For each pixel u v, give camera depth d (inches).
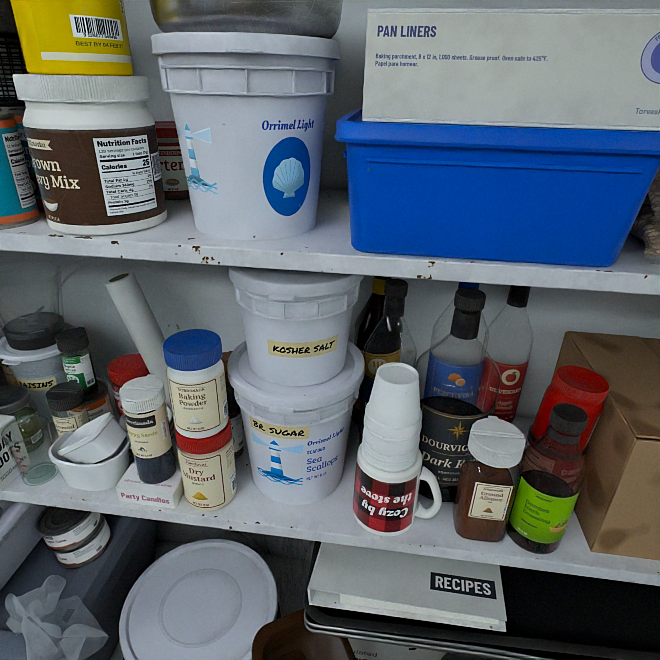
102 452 26.66
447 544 25.19
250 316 22.70
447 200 16.97
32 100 17.62
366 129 15.80
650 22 13.99
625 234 16.85
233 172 18.25
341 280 21.22
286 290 20.62
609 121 15.28
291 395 23.02
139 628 30.92
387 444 23.16
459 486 25.50
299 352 22.70
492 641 25.86
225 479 26.20
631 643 26.74
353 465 30.20
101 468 26.82
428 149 16.15
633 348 28.64
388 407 22.49
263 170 18.27
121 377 31.86
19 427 29.25
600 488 24.45
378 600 26.06
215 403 23.91
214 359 22.97
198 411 23.58
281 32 16.69
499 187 16.49
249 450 27.14
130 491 26.70
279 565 44.90
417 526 26.17
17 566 30.14
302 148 18.66
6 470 27.89
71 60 17.35
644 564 24.38
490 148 15.87
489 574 27.27
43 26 16.81
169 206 24.59
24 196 20.77
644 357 27.72
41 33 16.92
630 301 30.00
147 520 38.40
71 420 28.71
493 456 22.57
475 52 14.98
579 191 16.20
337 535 25.64
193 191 19.75
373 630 26.64
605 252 17.18
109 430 27.09
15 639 26.78
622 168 15.52
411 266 18.23
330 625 26.97
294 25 16.60
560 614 28.32
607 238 16.91
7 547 28.84
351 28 25.34
